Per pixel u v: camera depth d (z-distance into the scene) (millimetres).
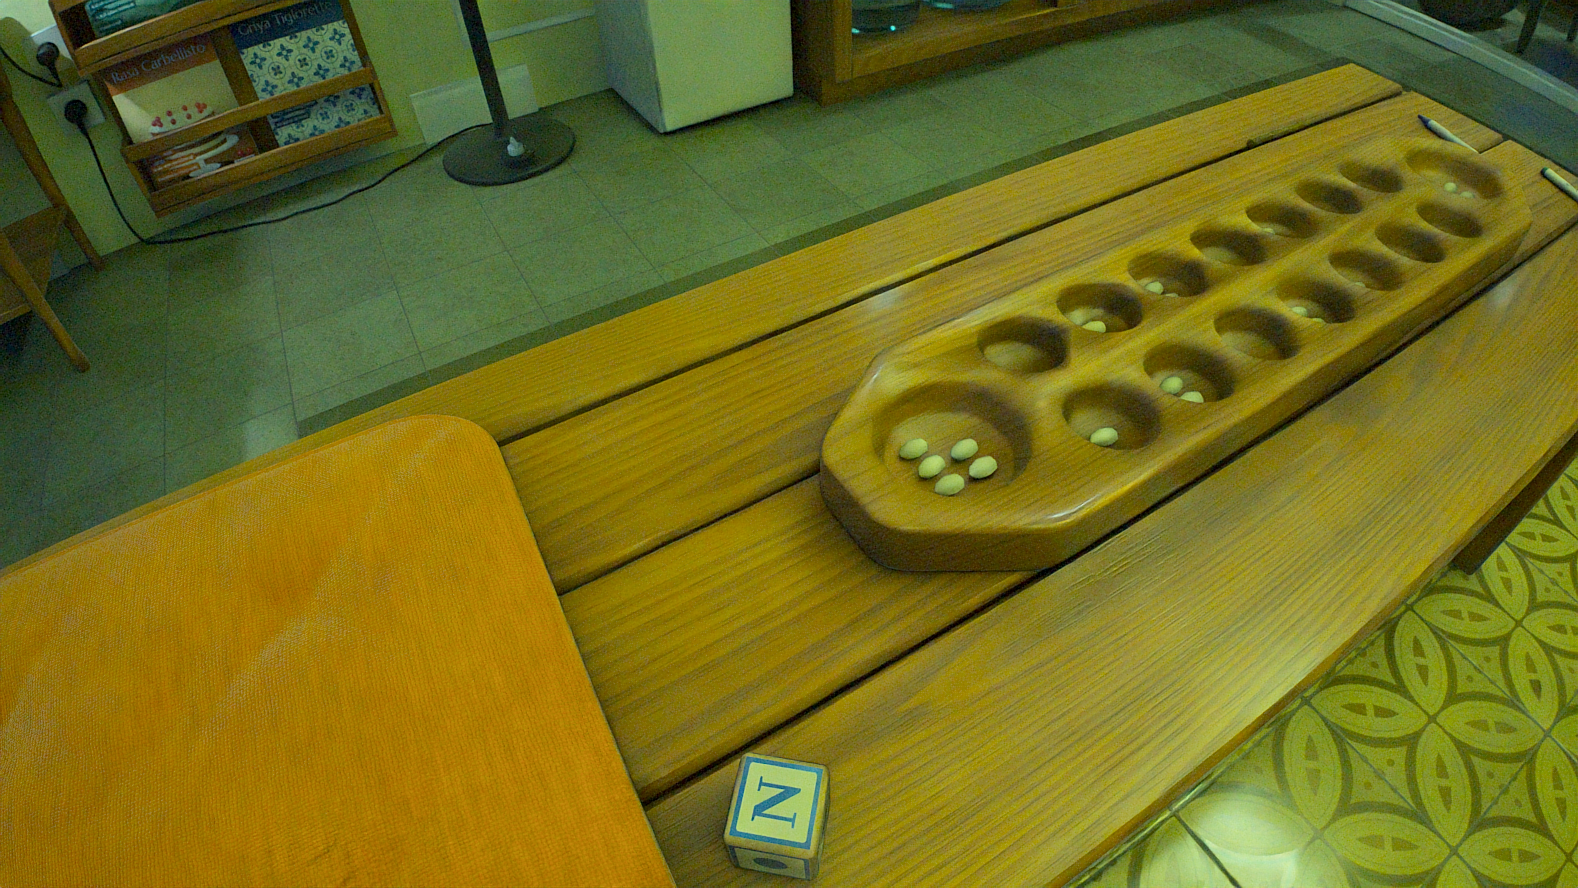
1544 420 446
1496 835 683
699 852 306
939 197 1479
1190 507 413
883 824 312
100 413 1159
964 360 442
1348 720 778
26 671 317
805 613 378
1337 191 571
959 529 365
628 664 362
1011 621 371
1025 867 298
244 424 1128
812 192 1505
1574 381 469
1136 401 426
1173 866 696
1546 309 521
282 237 1480
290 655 322
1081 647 361
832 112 1733
